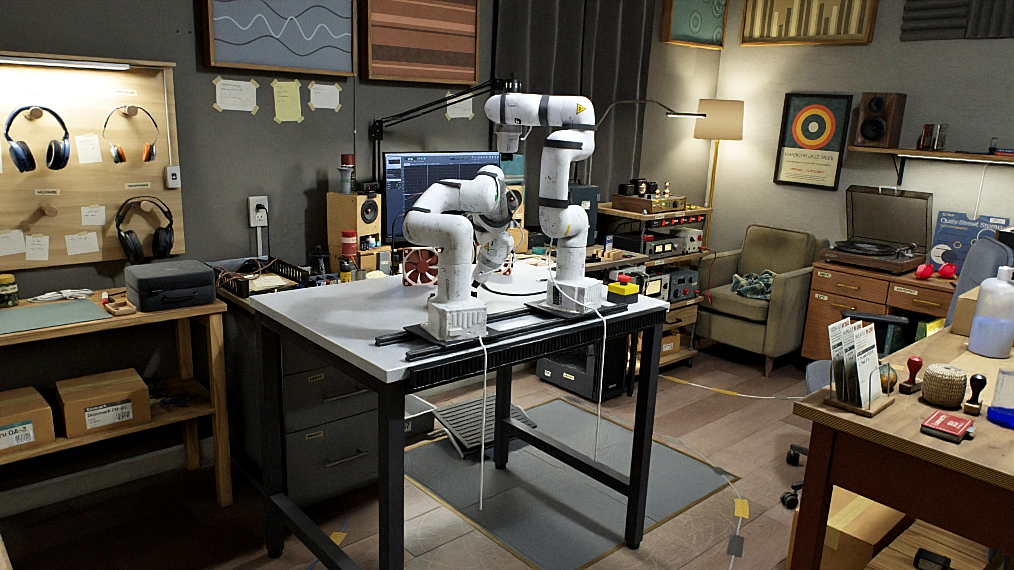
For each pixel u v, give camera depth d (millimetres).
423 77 3119
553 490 2740
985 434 1325
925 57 3772
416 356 1613
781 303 3840
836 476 1439
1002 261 2291
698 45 4356
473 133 3437
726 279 4403
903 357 1742
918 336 3578
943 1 3645
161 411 2403
